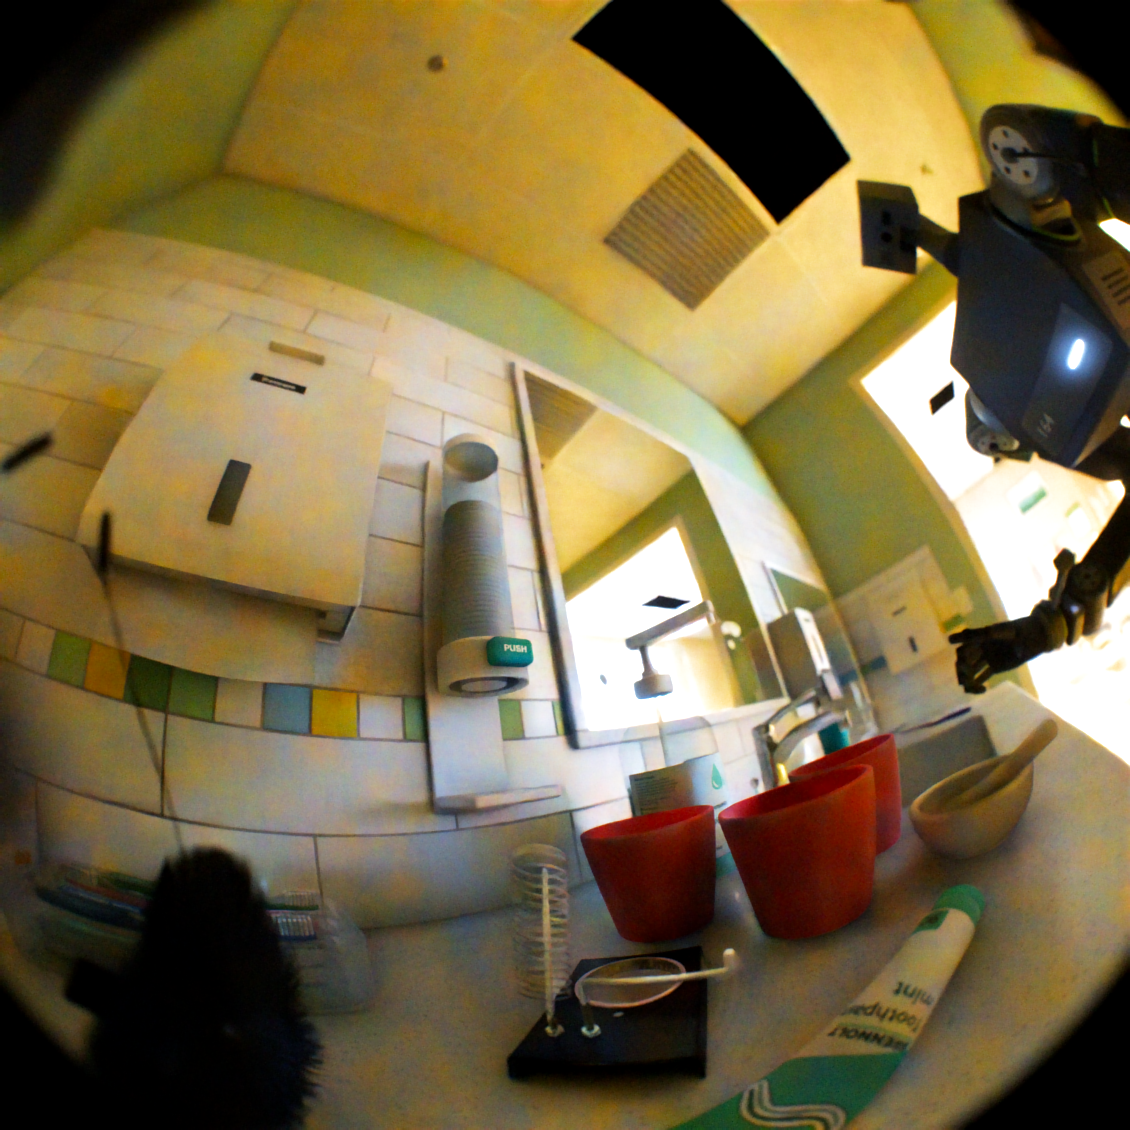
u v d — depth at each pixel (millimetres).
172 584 259
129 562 223
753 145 942
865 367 1675
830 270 1425
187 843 187
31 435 194
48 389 220
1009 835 97
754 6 383
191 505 256
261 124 606
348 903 245
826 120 768
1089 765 75
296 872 237
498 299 1175
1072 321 110
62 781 124
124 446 223
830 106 705
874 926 109
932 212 1000
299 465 343
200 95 298
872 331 1636
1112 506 2249
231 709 283
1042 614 222
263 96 514
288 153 750
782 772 553
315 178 875
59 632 181
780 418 2124
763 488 1859
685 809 298
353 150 833
